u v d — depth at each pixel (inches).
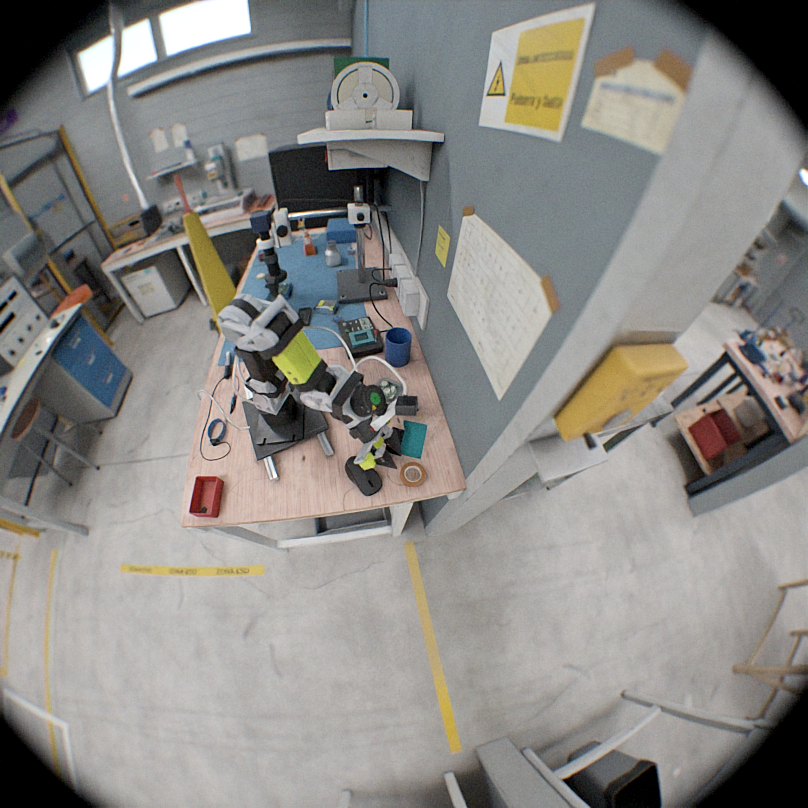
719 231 4.28
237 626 38.07
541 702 30.96
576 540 49.07
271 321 17.19
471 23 7.42
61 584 33.11
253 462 25.74
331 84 56.42
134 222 62.93
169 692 27.64
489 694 32.96
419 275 30.62
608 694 29.47
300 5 31.01
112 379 59.63
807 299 88.39
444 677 35.27
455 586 44.91
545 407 12.60
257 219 29.65
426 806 19.81
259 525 49.70
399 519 34.14
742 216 3.66
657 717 23.32
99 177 51.92
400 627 40.58
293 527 50.10
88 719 17.47
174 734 22.62
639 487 55.42
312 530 50.05
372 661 36.87
